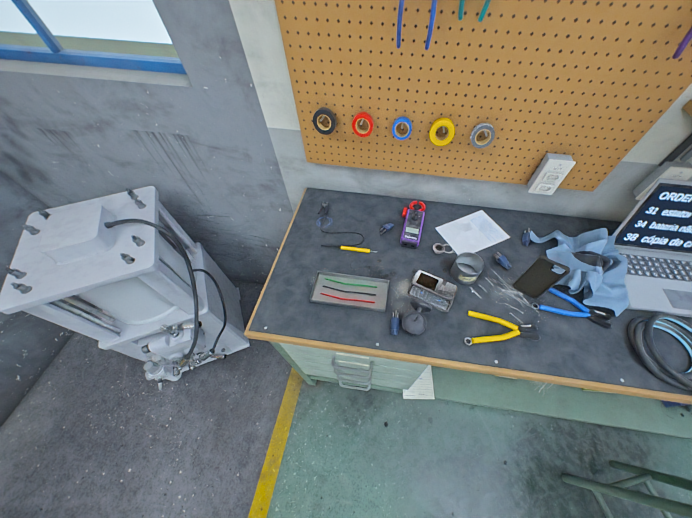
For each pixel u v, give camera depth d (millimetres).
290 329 713
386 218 945
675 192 726
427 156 840
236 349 1551
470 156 819
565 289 795
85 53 839
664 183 715
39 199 1363
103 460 1262
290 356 968
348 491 1213
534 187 829
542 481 1244
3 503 1172
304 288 783
